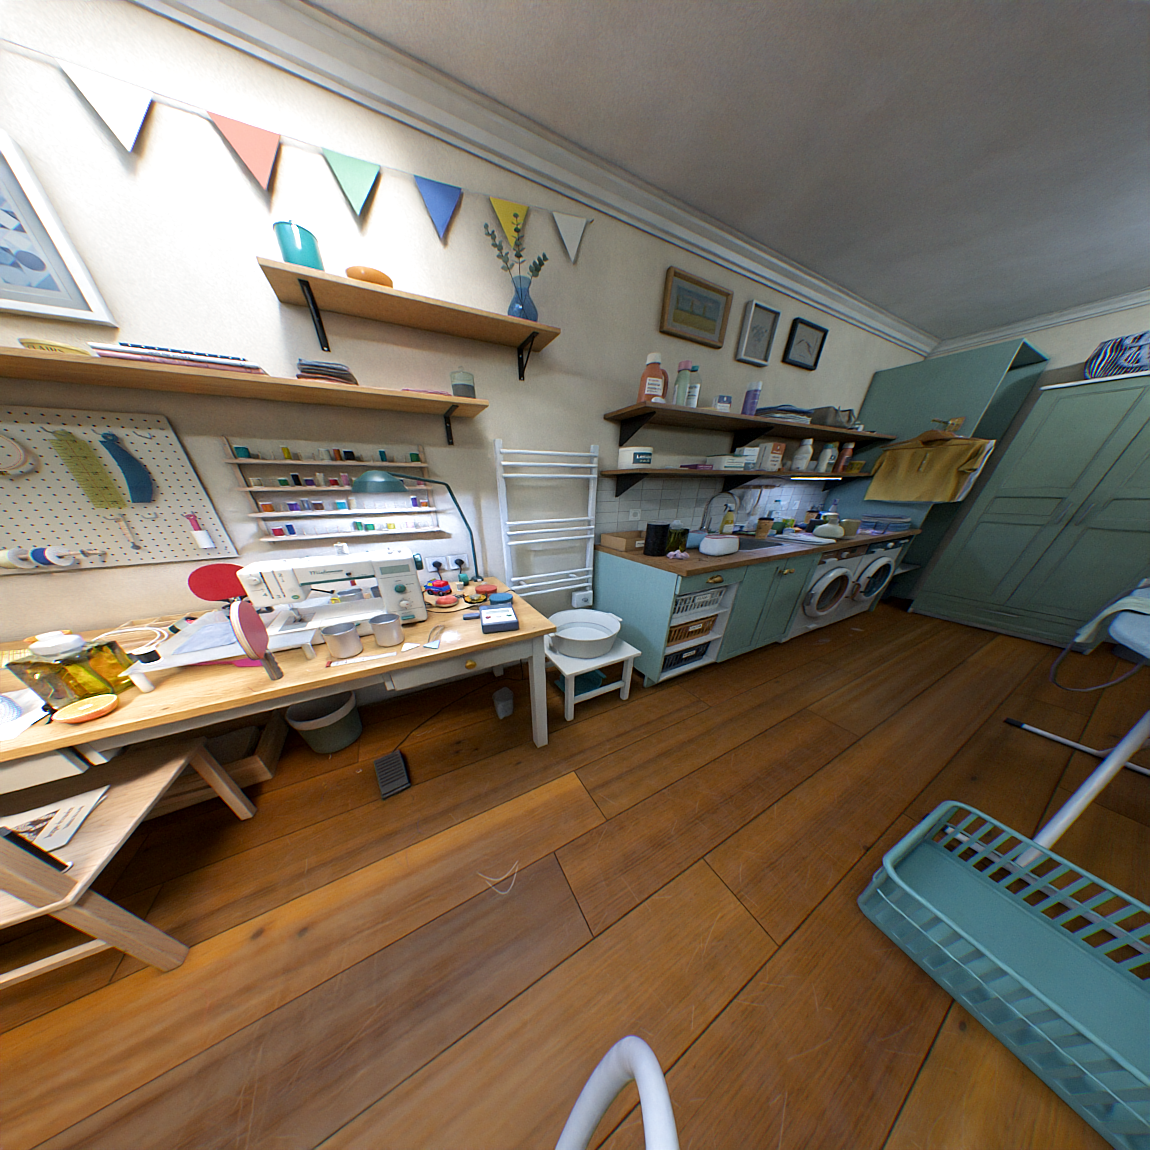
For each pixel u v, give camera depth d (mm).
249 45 691
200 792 889
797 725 1341
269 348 896
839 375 2049
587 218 1090
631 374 1411
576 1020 605
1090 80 807
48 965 564
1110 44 740
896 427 2170
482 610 1003
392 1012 616
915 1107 519
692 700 1500
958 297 1748
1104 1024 595
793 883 811
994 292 1704
